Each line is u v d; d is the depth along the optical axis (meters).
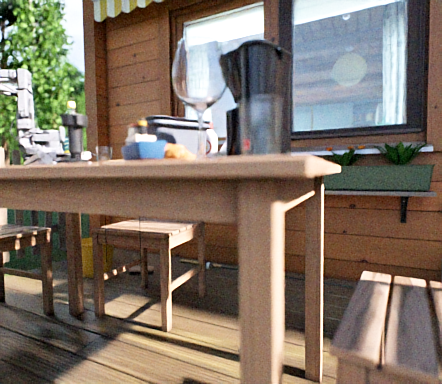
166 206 0.511
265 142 0.633
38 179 0.649
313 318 1.023
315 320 1.020
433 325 1.399
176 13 2.495
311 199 1.004
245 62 0.633
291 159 0.344
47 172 0.524
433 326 1.387
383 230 1.881
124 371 1.100
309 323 1.030
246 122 0.639
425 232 1.783
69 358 1.182
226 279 2.029
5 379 1.066
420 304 0.610
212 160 0.387
